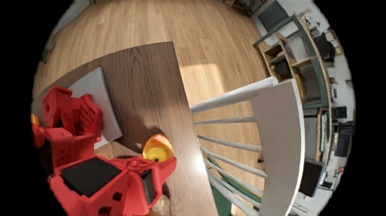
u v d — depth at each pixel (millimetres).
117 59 151
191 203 171
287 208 85
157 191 81
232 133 1063
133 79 160
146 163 79
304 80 969
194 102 965
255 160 1156
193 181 177
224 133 1034
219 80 1062
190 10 1048
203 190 181
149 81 168
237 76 1144
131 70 159
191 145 181
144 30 861
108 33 732
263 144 148
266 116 127
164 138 150
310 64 833
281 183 113
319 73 523
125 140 149
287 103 90
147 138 161
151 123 165
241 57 1202
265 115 129
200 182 181
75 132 83
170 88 178
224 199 501
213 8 1179
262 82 119
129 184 54
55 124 53
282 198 104
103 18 692
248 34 1334
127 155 148
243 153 1096
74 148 59
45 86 398
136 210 51
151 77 169
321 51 450
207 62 1039
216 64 1070
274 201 120
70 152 51
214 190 486
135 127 156
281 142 111
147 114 164
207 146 971
